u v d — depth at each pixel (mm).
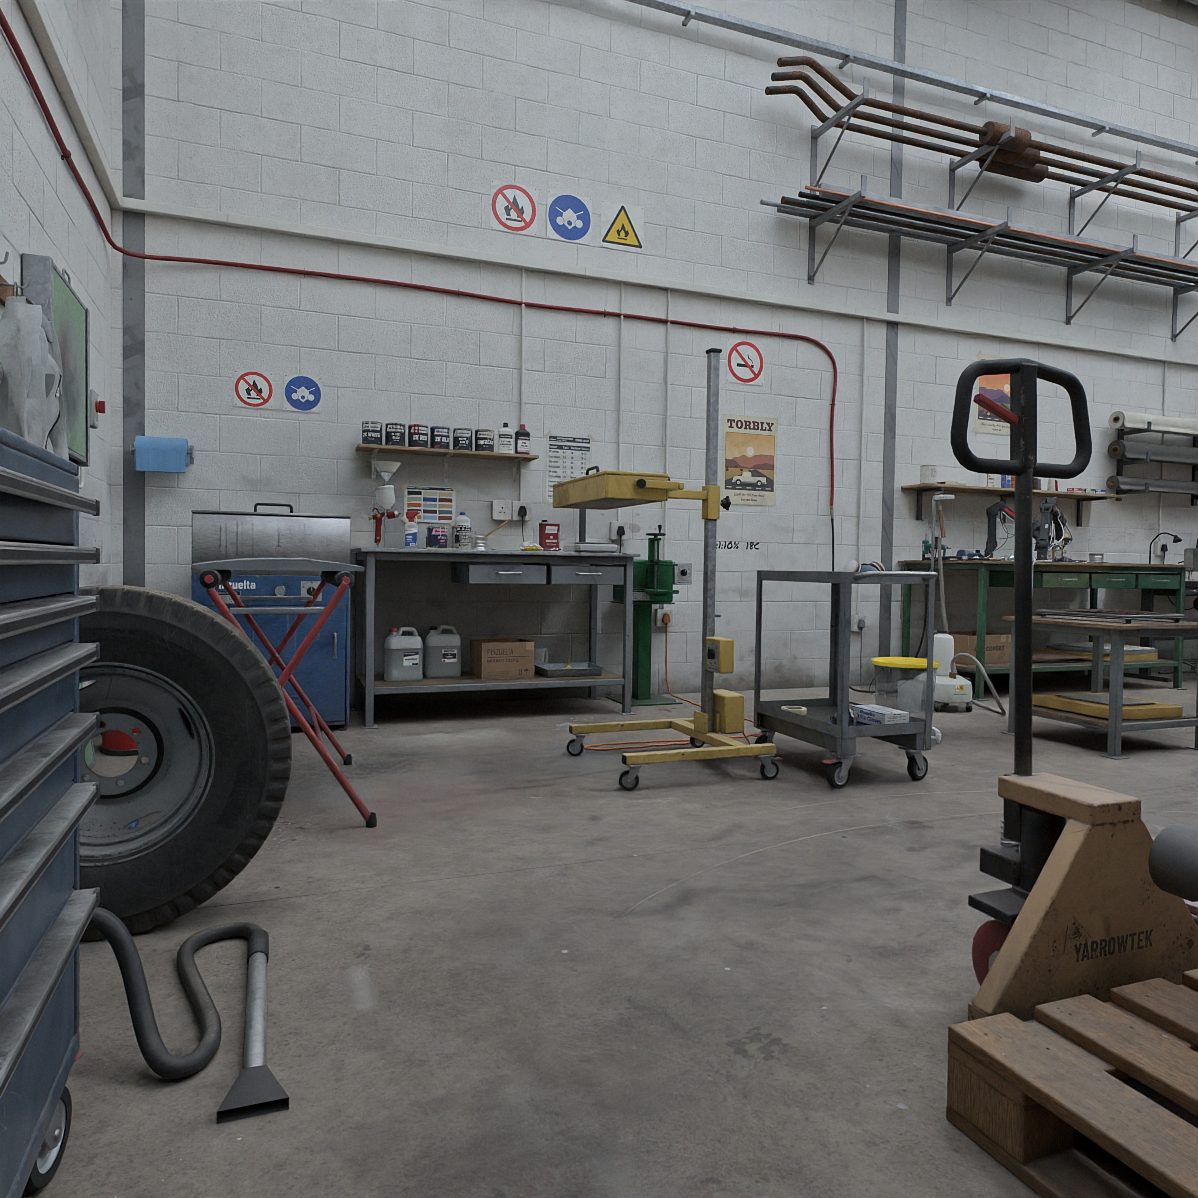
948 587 6404
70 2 3467
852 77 5951
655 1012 1595
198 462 4536
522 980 1710
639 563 5139
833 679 3934
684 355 5553
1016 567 1653
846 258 5983
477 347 5058
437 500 4996
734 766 3578
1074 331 6783
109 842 1901
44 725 989
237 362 4590
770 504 5818
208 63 4495
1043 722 4745
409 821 2748
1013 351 6561
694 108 5520
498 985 1688
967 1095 1258
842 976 1748
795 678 5939
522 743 3971
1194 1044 1289
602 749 3839
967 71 6314
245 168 4575
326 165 4722
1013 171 6299
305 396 4716
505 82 5069
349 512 4823
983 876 2334
